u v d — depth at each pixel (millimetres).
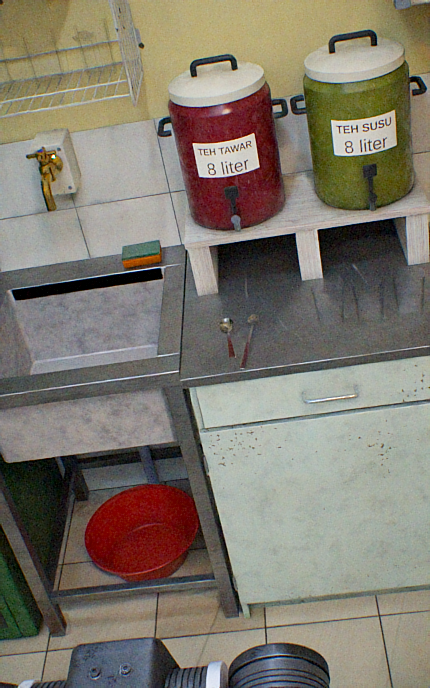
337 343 1847
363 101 1827
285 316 1962
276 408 1900
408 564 2195
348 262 2102
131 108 2109
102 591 2310
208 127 1864
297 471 2009
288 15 1982
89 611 2461
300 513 2089
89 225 2294
